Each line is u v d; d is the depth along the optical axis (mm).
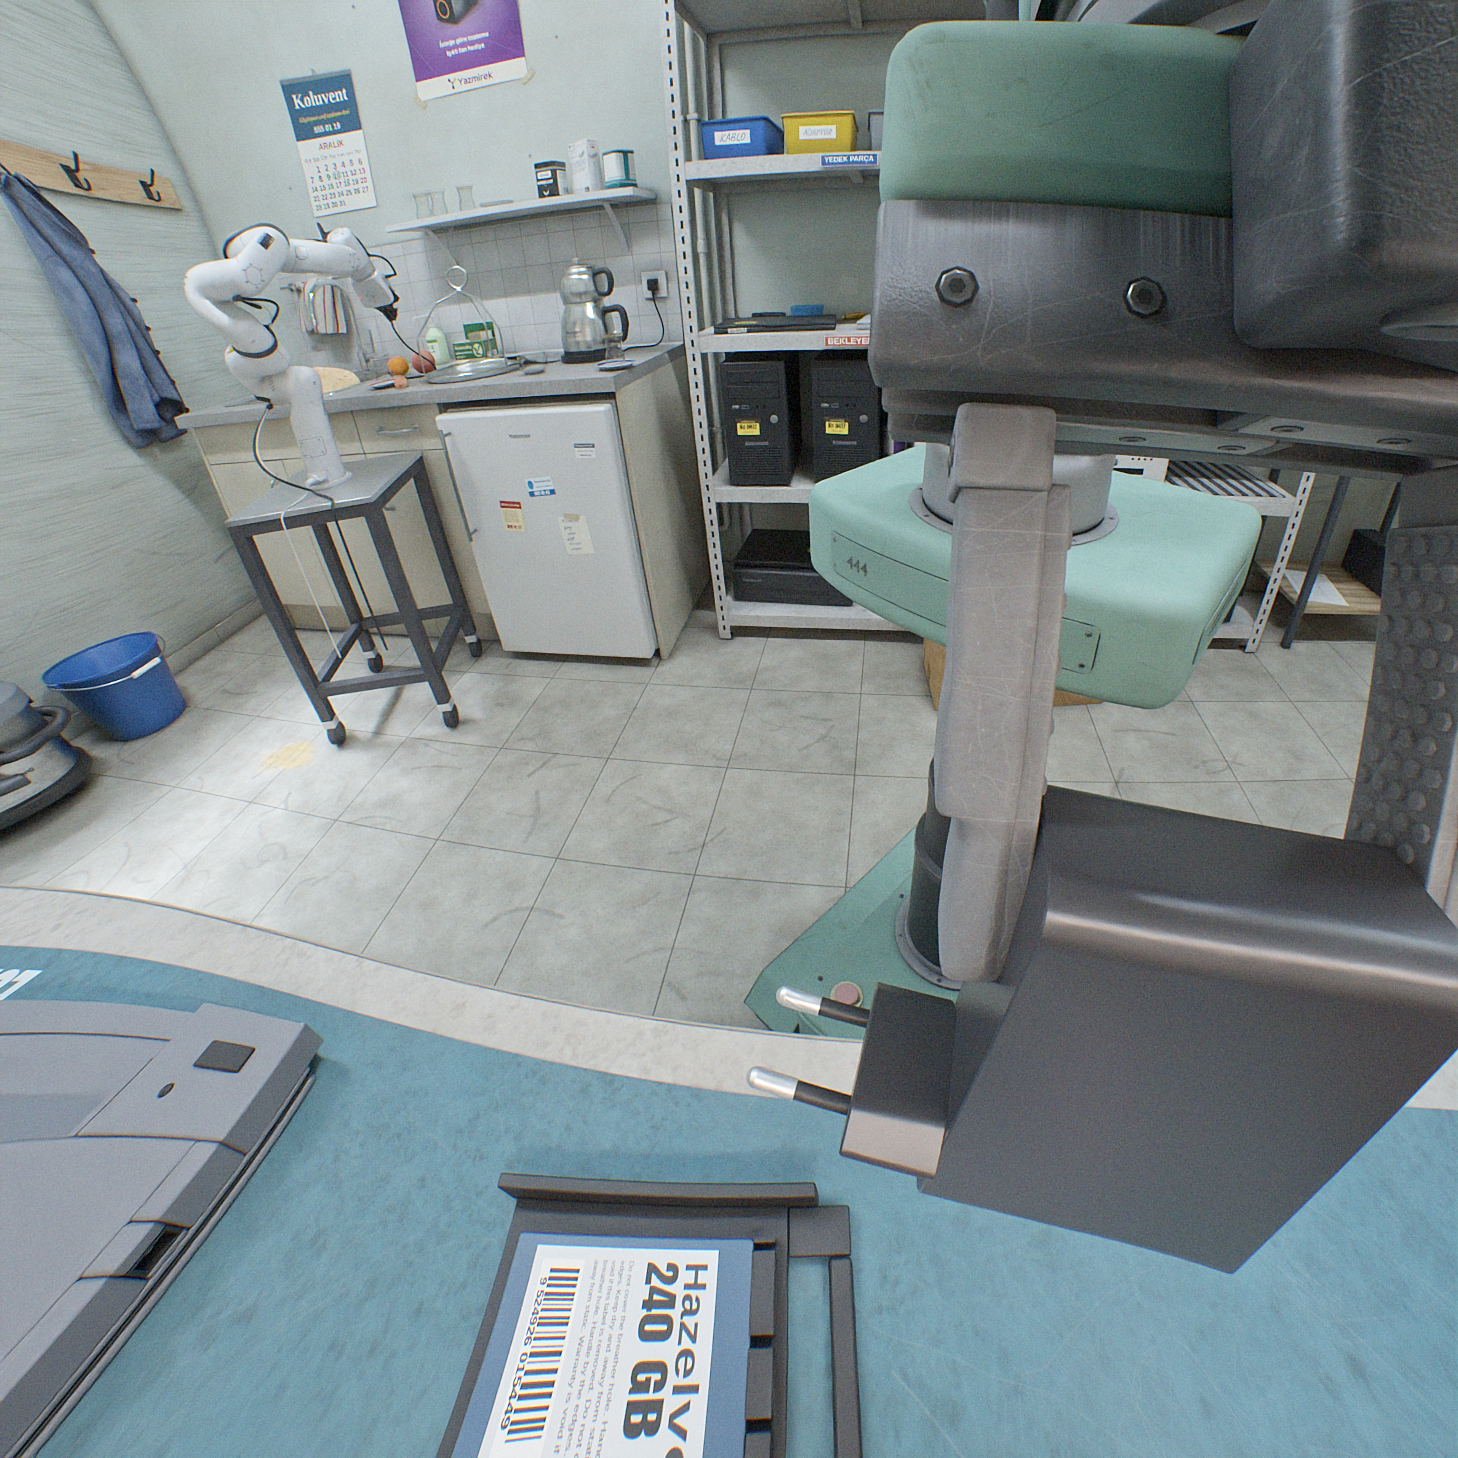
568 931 1174
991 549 80
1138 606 414
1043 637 80
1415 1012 61
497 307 2046
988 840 82
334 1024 260
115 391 1673
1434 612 78
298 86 1698
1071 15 77
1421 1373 168
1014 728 80
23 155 1504
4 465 1478
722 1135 232
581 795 1504
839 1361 165
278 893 1193
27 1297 172
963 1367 167
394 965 295
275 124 1762
